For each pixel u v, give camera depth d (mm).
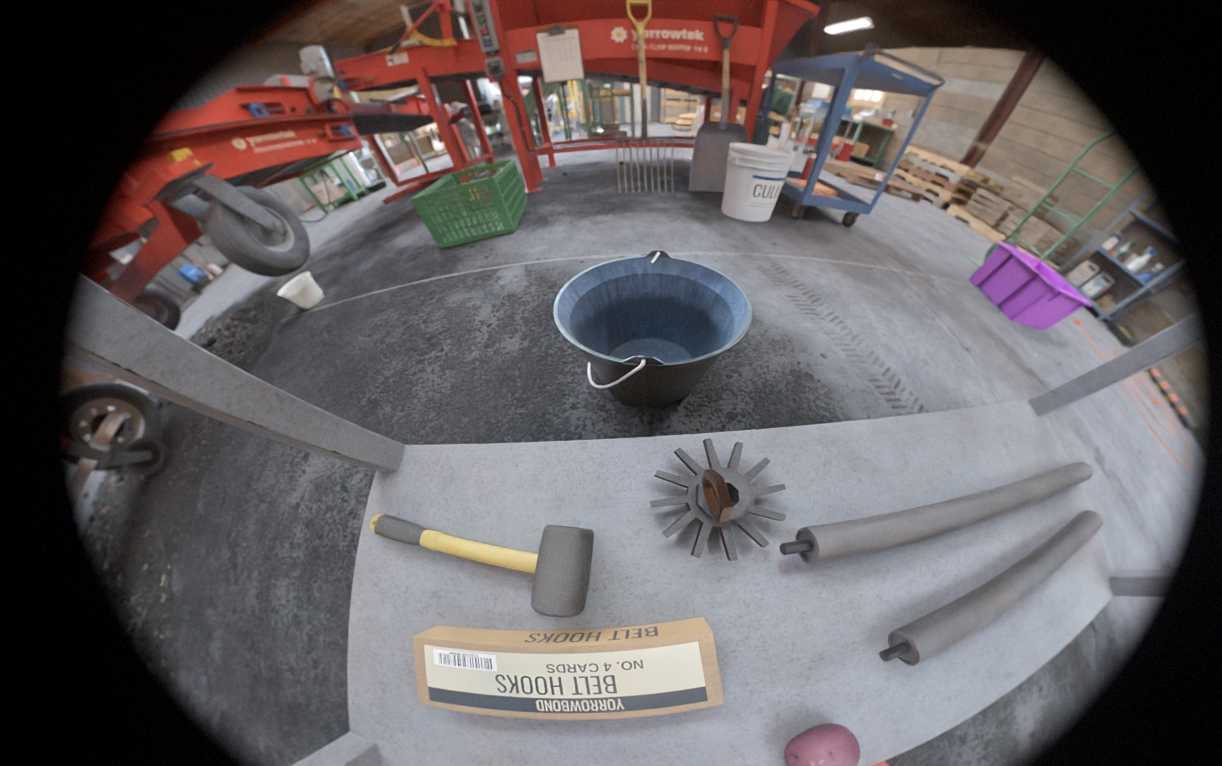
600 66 970
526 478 328
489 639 201
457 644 187
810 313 734
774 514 275
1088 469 221
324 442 222
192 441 514
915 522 234
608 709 159
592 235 1025
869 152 3204
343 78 634
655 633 211
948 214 1875
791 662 202
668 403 560
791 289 799
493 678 171
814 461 329
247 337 858
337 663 265
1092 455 406
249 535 377
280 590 322
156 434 492
